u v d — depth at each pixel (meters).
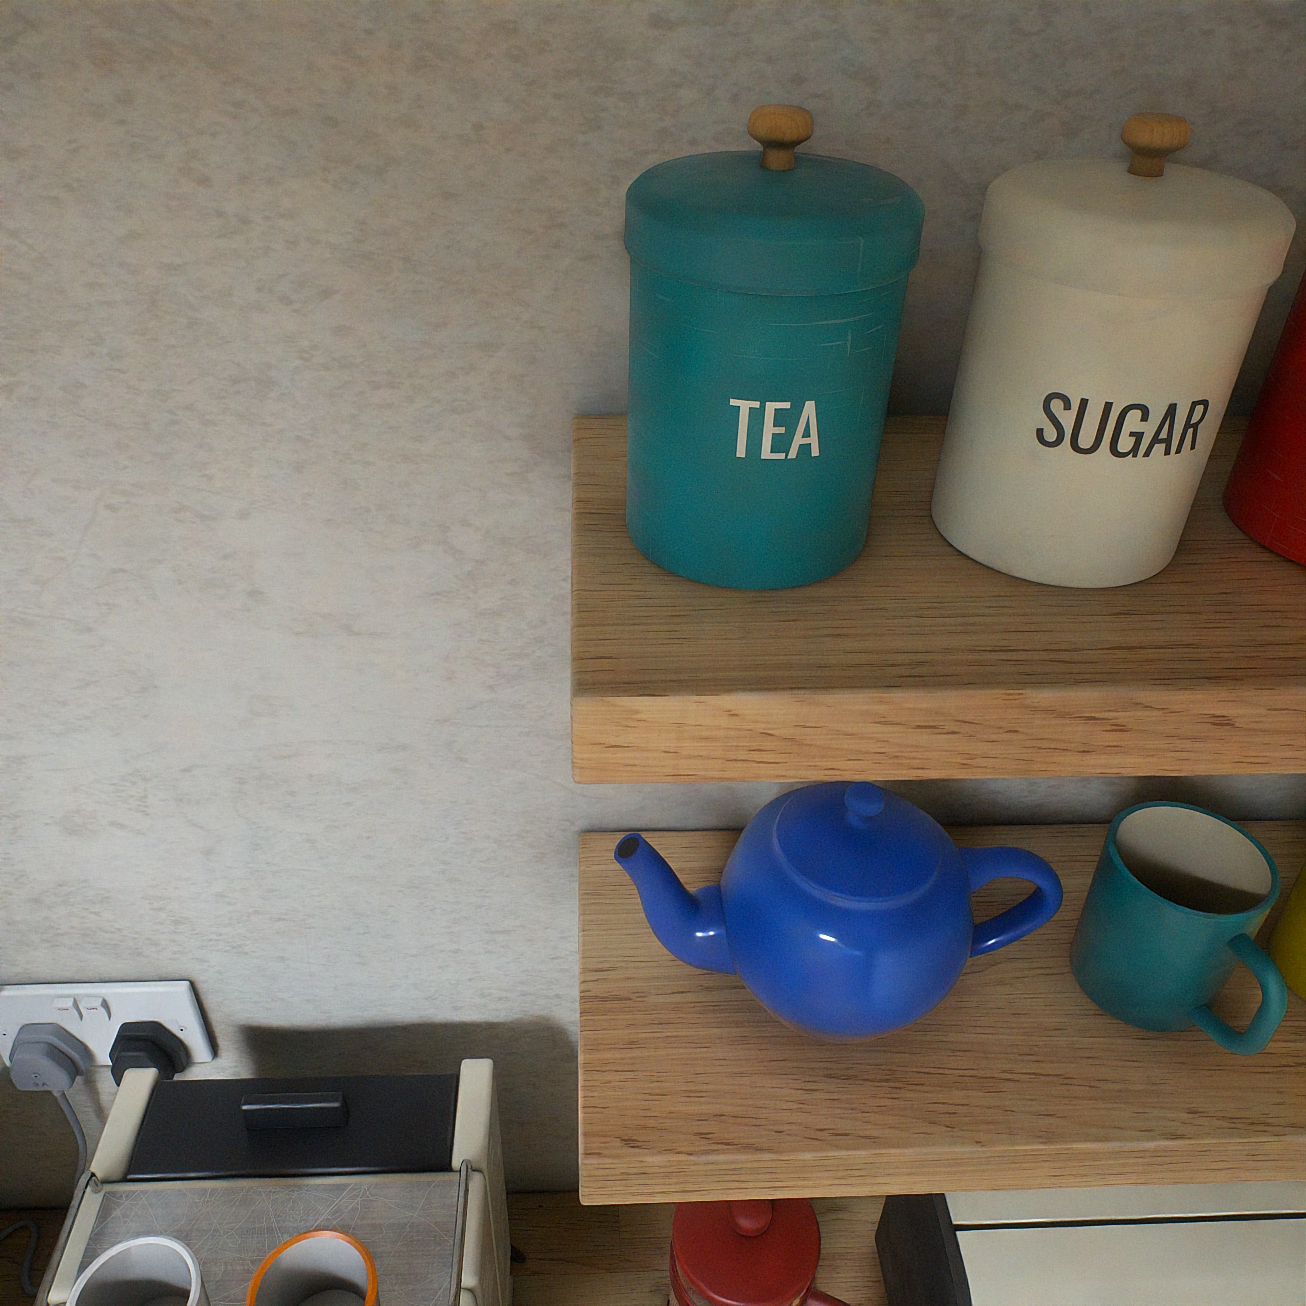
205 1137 0.672
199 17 0.439
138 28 0.440
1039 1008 0.608
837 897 0.529
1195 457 0.401
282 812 0.691
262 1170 0.657
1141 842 0.614
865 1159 0.542
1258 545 0.454
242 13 0.439
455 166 0.476
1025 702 0.376
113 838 0.697
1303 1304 0.737
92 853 0.704
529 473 0.562
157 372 0.523
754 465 0.386
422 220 0.488
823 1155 0.539
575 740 0.377
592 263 0.502
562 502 0.573
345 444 0.548
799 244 0.340
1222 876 0.601
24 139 0.462
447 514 0.574
